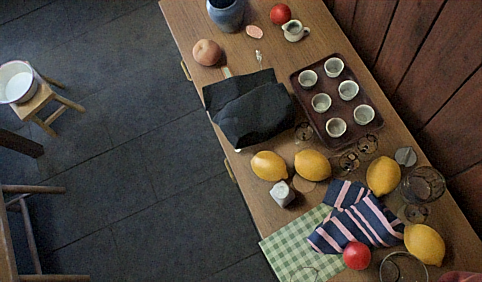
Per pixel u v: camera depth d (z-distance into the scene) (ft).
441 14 2.039
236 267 5.499
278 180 2.943
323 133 2.988
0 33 7.762
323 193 2.854
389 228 2.505
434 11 2.084
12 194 6.501
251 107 2.891
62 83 7.074
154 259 5.733
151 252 5.775
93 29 7.414
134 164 6.306
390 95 3.173
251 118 2.846
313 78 3.095
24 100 5.874
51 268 5.953
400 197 2.756
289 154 2.997
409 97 2.859
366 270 2.635
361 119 2.953
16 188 5.300
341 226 2.651
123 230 5.962
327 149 2.891
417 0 2.189
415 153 2.795
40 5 7.844
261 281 5.382
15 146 6.067
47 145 6.705
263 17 3.463
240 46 3.403
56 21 7.630
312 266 2.693
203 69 3.388
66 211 6.229
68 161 6.529
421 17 2.230
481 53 1.879
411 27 2.385
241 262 5.510
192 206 5.904
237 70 3.328
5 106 7.138
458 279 2.247
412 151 2.803
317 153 2.765
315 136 3.011
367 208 2.635
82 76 7.072
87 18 7.519
